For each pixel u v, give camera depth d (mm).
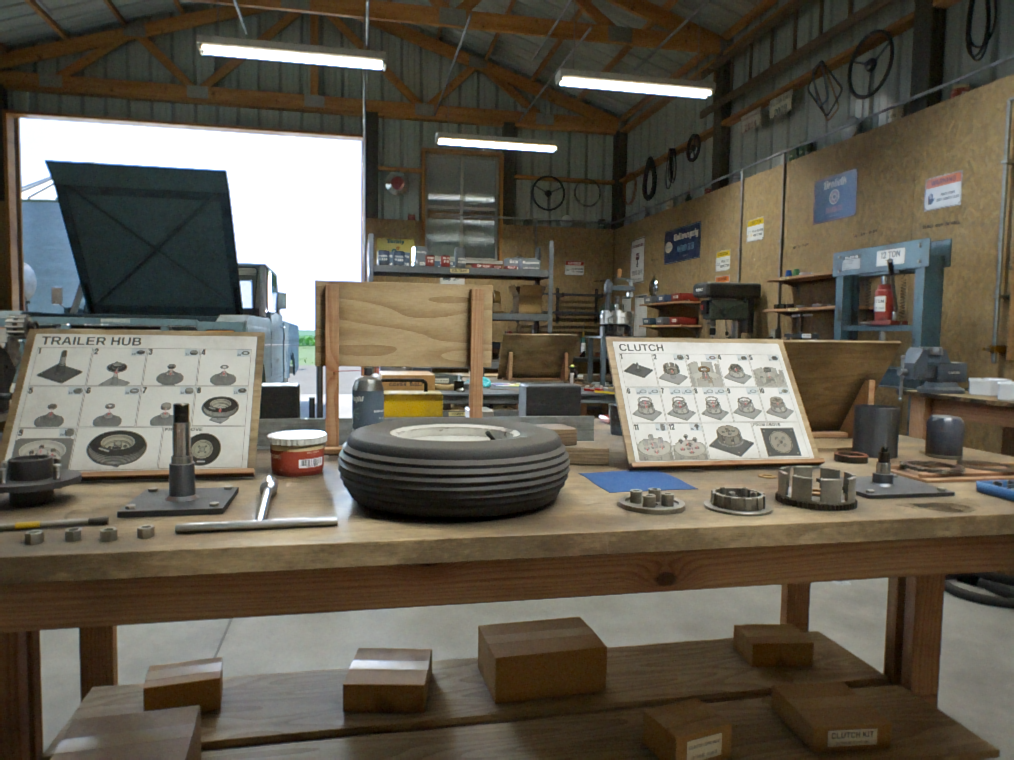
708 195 6453
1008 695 2287
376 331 1677
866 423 1699
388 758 1538
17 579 879
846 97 4840
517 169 8653
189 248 6726
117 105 7731
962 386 3739
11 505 1122
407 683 1726
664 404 1564
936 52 4012
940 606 1875
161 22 7683
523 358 4221
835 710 1651
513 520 1080
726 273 6135
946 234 3842
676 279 7098
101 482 1298
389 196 8373
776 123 5644
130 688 1819
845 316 4165
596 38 6087
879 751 1593
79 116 7542
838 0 4922
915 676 1875
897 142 4193
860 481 1374
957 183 3770
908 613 1883
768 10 5757
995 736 2049
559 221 8803
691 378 1610
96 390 1377
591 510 1149
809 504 1180
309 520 1023
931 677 1886
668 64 7257
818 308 4564
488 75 8420
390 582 1043
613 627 2768
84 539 951
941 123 3877
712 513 1142
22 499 1119
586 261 8765
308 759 1530
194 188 6380
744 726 1686
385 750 1567
